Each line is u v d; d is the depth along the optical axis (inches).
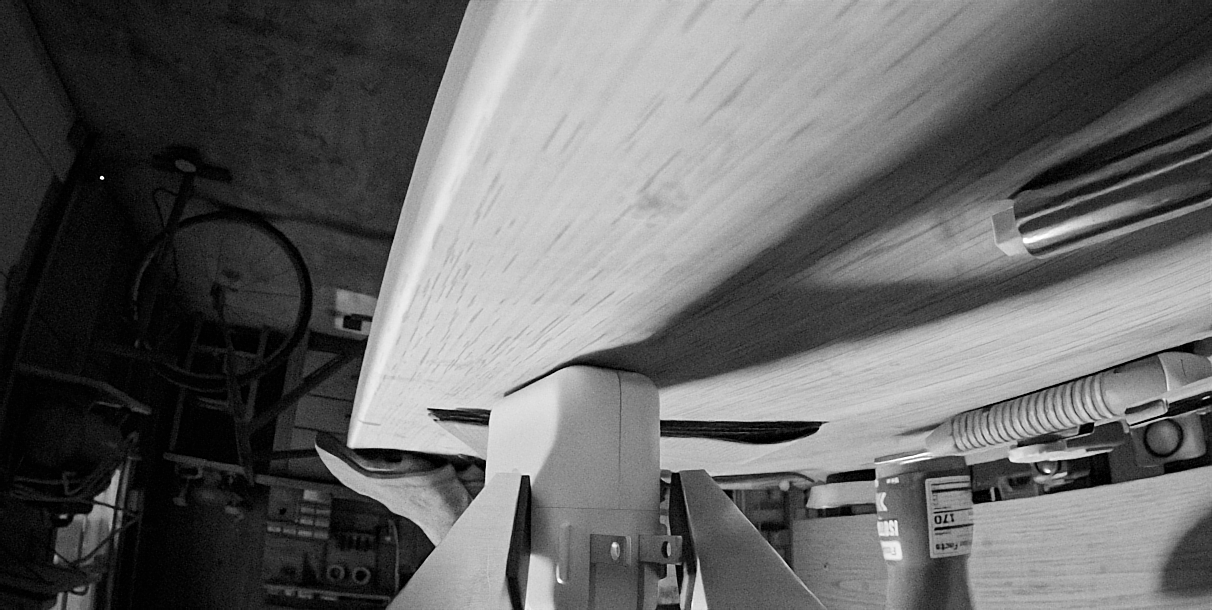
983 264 3.56
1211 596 10.60
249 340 136.74
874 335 4.96
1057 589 15.09
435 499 15.23
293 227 79.59
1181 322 4.72
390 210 74.95
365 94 53.84
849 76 2.09
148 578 105.58
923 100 2.17
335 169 65.92
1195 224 2.89
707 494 5.23
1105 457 161.67
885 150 2.50
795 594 4.02
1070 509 15.57
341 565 127.68
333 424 118.57
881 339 5.07
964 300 4.17
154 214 75.83
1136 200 2.10
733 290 4.06
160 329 102.12
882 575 21.97
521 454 6.10
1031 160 2.47
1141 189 2.07
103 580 79.92
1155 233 3.03
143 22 42.52
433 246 3.53
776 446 9.60
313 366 121.16
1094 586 13.98
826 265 3.65
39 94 44.01
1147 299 4.12
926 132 2.36
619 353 5.53
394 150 62.59
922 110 2.23
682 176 2.78
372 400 8.34
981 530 18.46
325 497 111.92
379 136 60.17
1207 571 10.95
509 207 3.08
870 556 22.85
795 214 3.07
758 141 2.50
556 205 3.06
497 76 2.19
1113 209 2.20
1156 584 12.20
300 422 115.64
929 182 2.71
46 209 50.11
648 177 2.79
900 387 6.92
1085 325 4.75
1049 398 7.08
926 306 4.29
